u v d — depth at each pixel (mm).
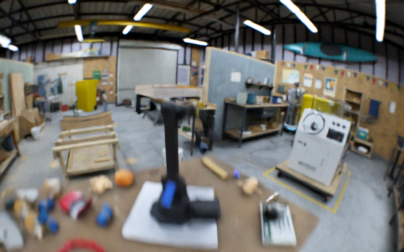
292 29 4921
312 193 1965
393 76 2152
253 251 491
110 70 7280
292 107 4582
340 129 1722
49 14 3165
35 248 305
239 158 3053
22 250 256
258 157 3120
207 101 3324
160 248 498
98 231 512
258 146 3663
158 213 643
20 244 270
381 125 2778
